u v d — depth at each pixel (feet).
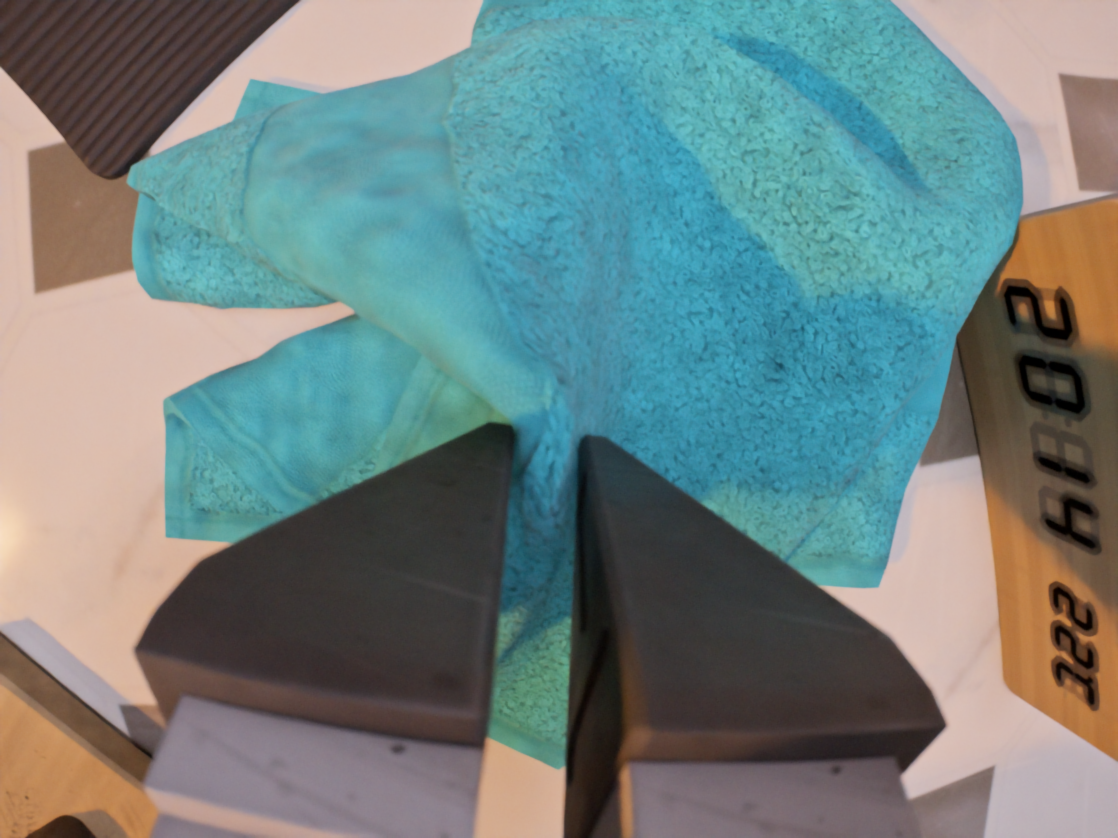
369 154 0.341
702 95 0.412
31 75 0.430
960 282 0.390
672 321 0.466
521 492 0.309
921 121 0.439
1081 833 0.648
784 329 0.449
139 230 0.437
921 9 0.527
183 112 0.465
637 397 0.467
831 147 0.384
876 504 0.520
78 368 0.472
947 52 0.533
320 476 0.466
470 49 0.406
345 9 0.473
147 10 0.438
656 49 0.403
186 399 0.431
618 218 0.403
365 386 0.461
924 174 0.421
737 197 0.432
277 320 0.491
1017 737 0.614
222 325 0.486
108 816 0.461
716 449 0.480
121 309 0.473
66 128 0.439
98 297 0.470
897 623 0.575
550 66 0.372
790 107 0.392
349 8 0.473
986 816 0.622
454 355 0.284
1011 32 0.540
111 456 0.482
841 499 0.519
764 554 0.225
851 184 0.383
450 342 0.283
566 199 0.344
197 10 0.444
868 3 0.453
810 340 0.441
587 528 0.277
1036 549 0.510
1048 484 0.476
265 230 0.328
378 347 0.460
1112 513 0.405
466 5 0.484
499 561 0.198
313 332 0.460
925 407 0.521
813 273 0.422
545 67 0.371
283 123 0.375
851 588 0.565
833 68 0.473
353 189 0.316
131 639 0.496
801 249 0.420
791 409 0.462
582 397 0.335
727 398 0.477
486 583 0.181
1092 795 0.644
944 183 0.409
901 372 0.422
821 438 0.457
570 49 0.380
